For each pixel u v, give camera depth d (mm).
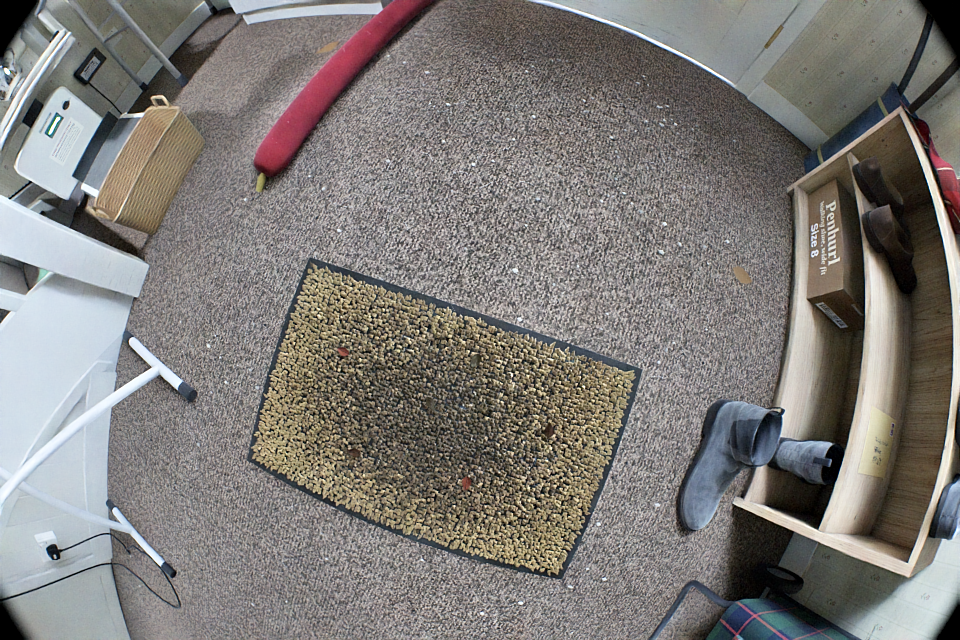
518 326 561
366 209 592
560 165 601
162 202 574
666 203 596
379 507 520
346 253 582
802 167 623
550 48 652
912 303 312
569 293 572
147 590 465
